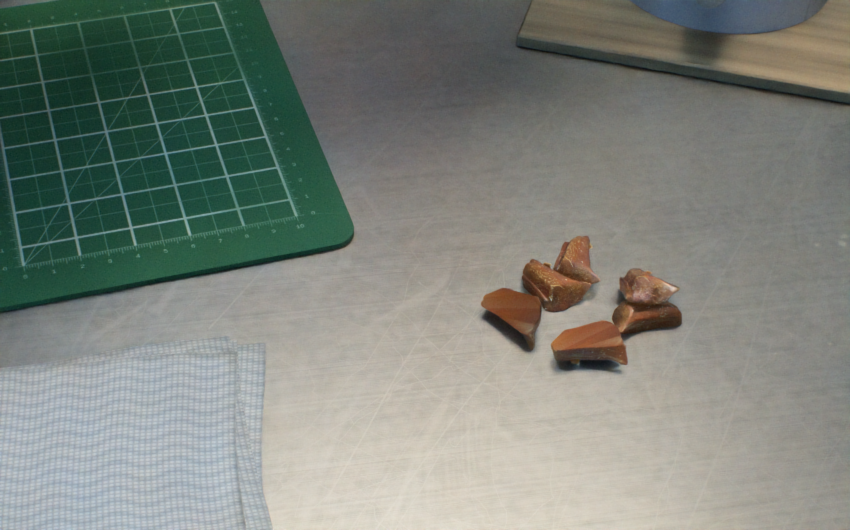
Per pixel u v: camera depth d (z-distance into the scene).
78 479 0.586
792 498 0.596
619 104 0.784
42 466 0.590
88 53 0.799
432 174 0.738
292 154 0.741
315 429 0.616
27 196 0.713
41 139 0.744
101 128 0.752
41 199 0.711
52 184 0.719
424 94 0.786
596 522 0.585
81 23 0.819
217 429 0.604
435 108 0.777
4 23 0.817
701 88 0.796
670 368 0.646
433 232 0.706
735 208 0.725
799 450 0.614
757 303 0.677
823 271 0.693
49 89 0.775
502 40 0.824
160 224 0.700
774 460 0.610
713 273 0.691
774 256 0.700
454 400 0.629
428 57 0.810
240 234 0.697
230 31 0.817
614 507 0.590
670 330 0.663
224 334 0.654
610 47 0.806
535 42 0.813
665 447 0.613
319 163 0.736
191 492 0.581
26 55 0.796
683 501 0.593
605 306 0.673
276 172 0.730
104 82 0.780
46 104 0.765
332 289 0.676
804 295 0.681
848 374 0.646
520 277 0.685
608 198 0.728
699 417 0.626
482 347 0.652
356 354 0.647
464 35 0.826
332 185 0.724
